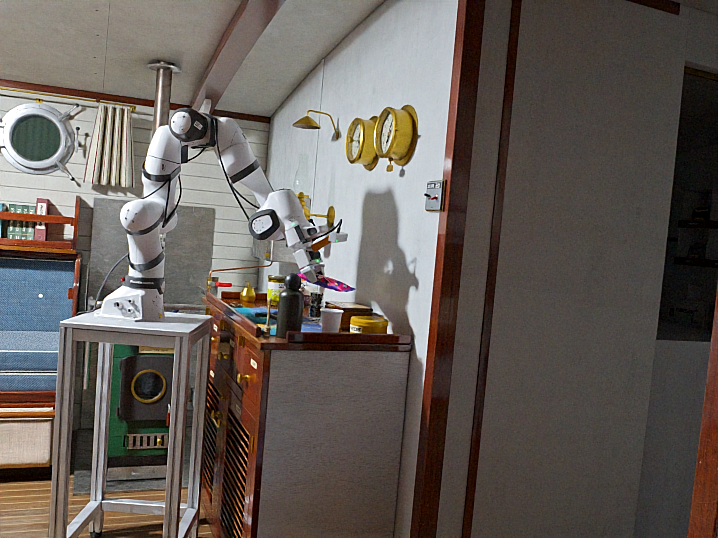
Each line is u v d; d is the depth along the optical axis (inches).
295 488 73.68
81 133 133.58
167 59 117.07
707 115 136.93
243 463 77.07
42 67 121.62
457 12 71.53
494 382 79.15
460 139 71.00
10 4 96.87
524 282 79.59
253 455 72.75
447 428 77.22
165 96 118.77
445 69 73.83
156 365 112.74
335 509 75.73
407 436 77.27
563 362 82.80
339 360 74.40
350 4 92.71
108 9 97.74
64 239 134.02
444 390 72.80
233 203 146.30
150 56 115.87
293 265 124.36
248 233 148.10
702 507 39.88
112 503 92.79
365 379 75.80
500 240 77.83
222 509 87.67
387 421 77.30
